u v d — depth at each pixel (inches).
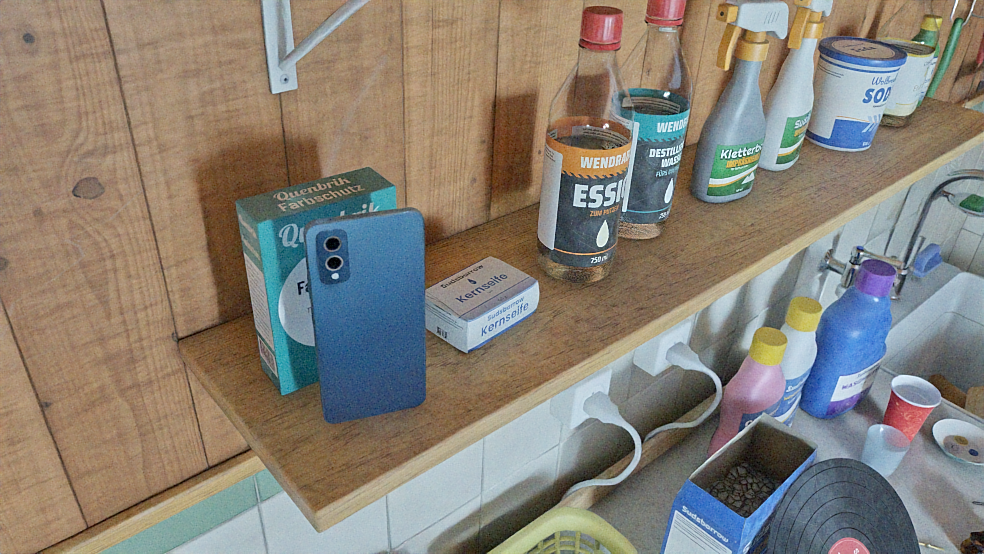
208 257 24.19
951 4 55.74
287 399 22.55
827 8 34.95
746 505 39.20
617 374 45.61
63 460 23.89
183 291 24.13
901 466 50.04
